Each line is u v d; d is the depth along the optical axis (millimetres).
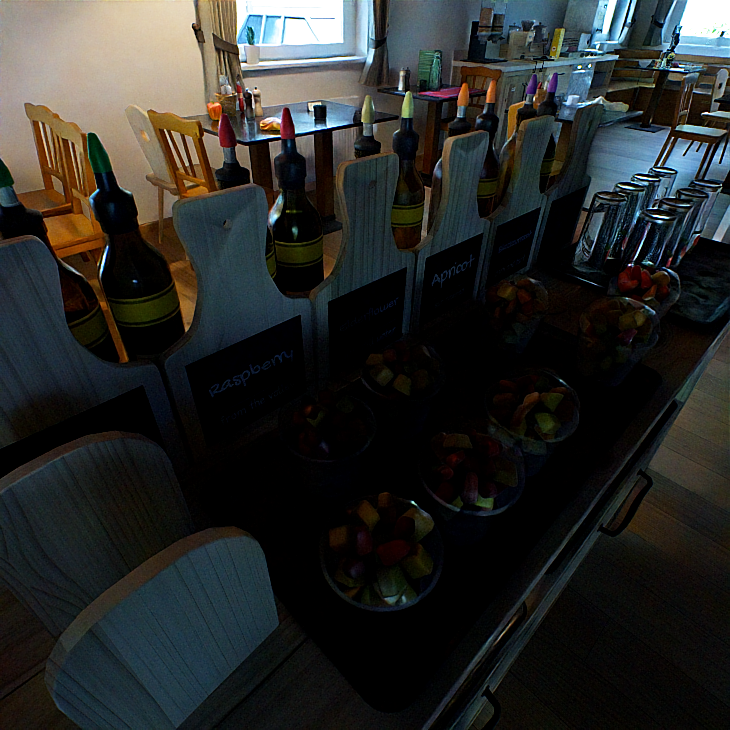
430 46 4429
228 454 516
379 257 564
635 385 621
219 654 321
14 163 2652
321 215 3540
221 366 465
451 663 357
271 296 471
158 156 2703
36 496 295
